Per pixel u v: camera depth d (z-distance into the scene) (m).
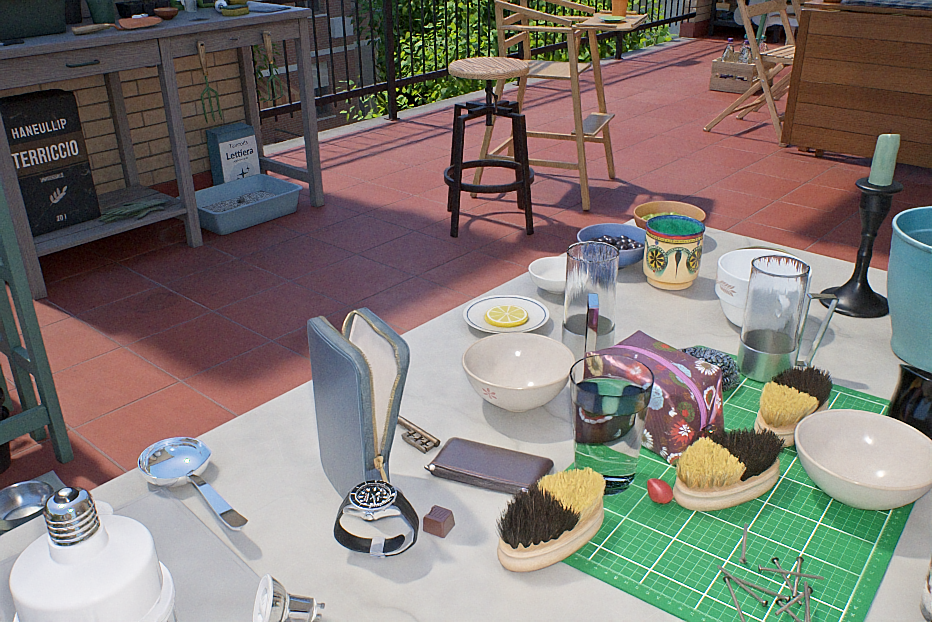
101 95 3.517
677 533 0.805
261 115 4.646
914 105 4.090
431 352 1.127
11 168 2.875
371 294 3.075
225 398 2.464
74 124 3.154
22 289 1.986
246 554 0.792
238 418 0.993
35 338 2.042
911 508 0.833
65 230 3.208
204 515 0.841
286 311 2.962
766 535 0.801
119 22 3.087
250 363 2.642
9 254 1.941
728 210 3.802
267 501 0.859
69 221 3.240
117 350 2.728
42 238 3.138
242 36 3.380
